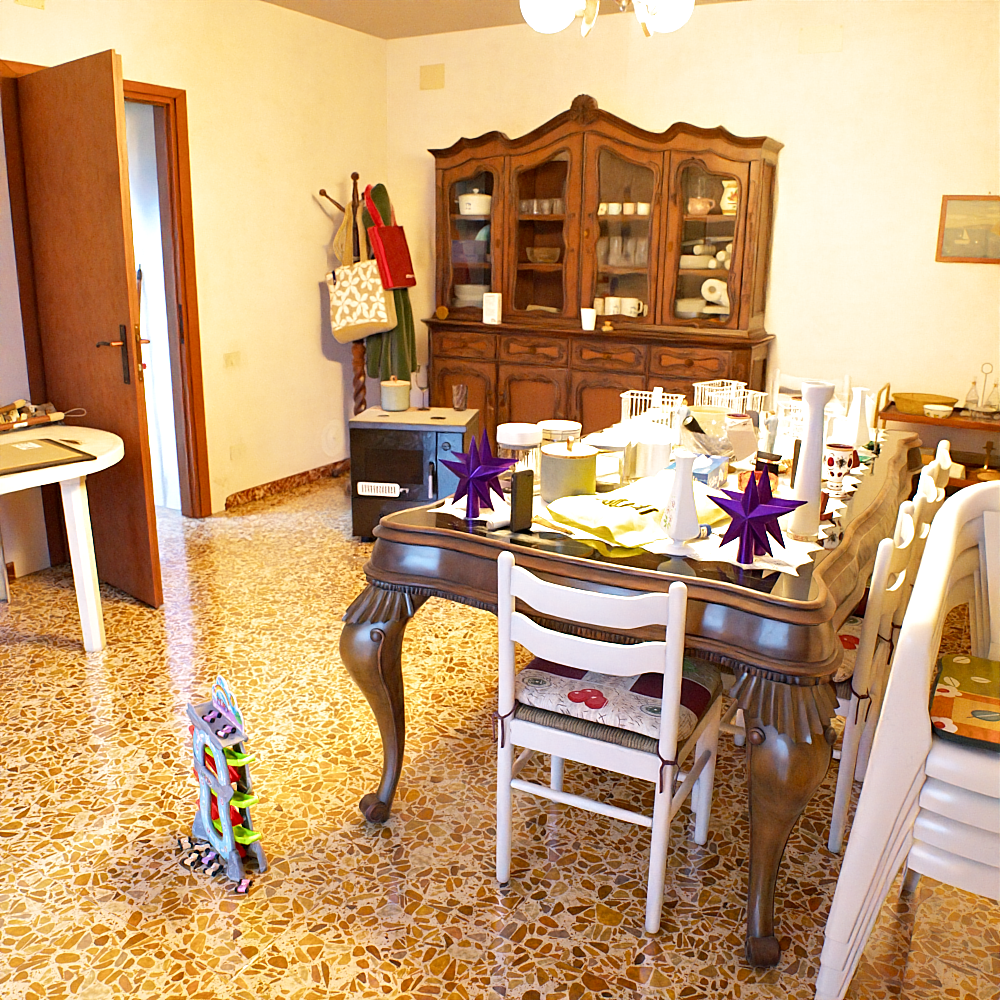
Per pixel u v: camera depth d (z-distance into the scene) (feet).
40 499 13.195
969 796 4.982
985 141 13.685
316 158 17.233
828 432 9.078
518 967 6.095
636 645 5.866
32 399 12.783
